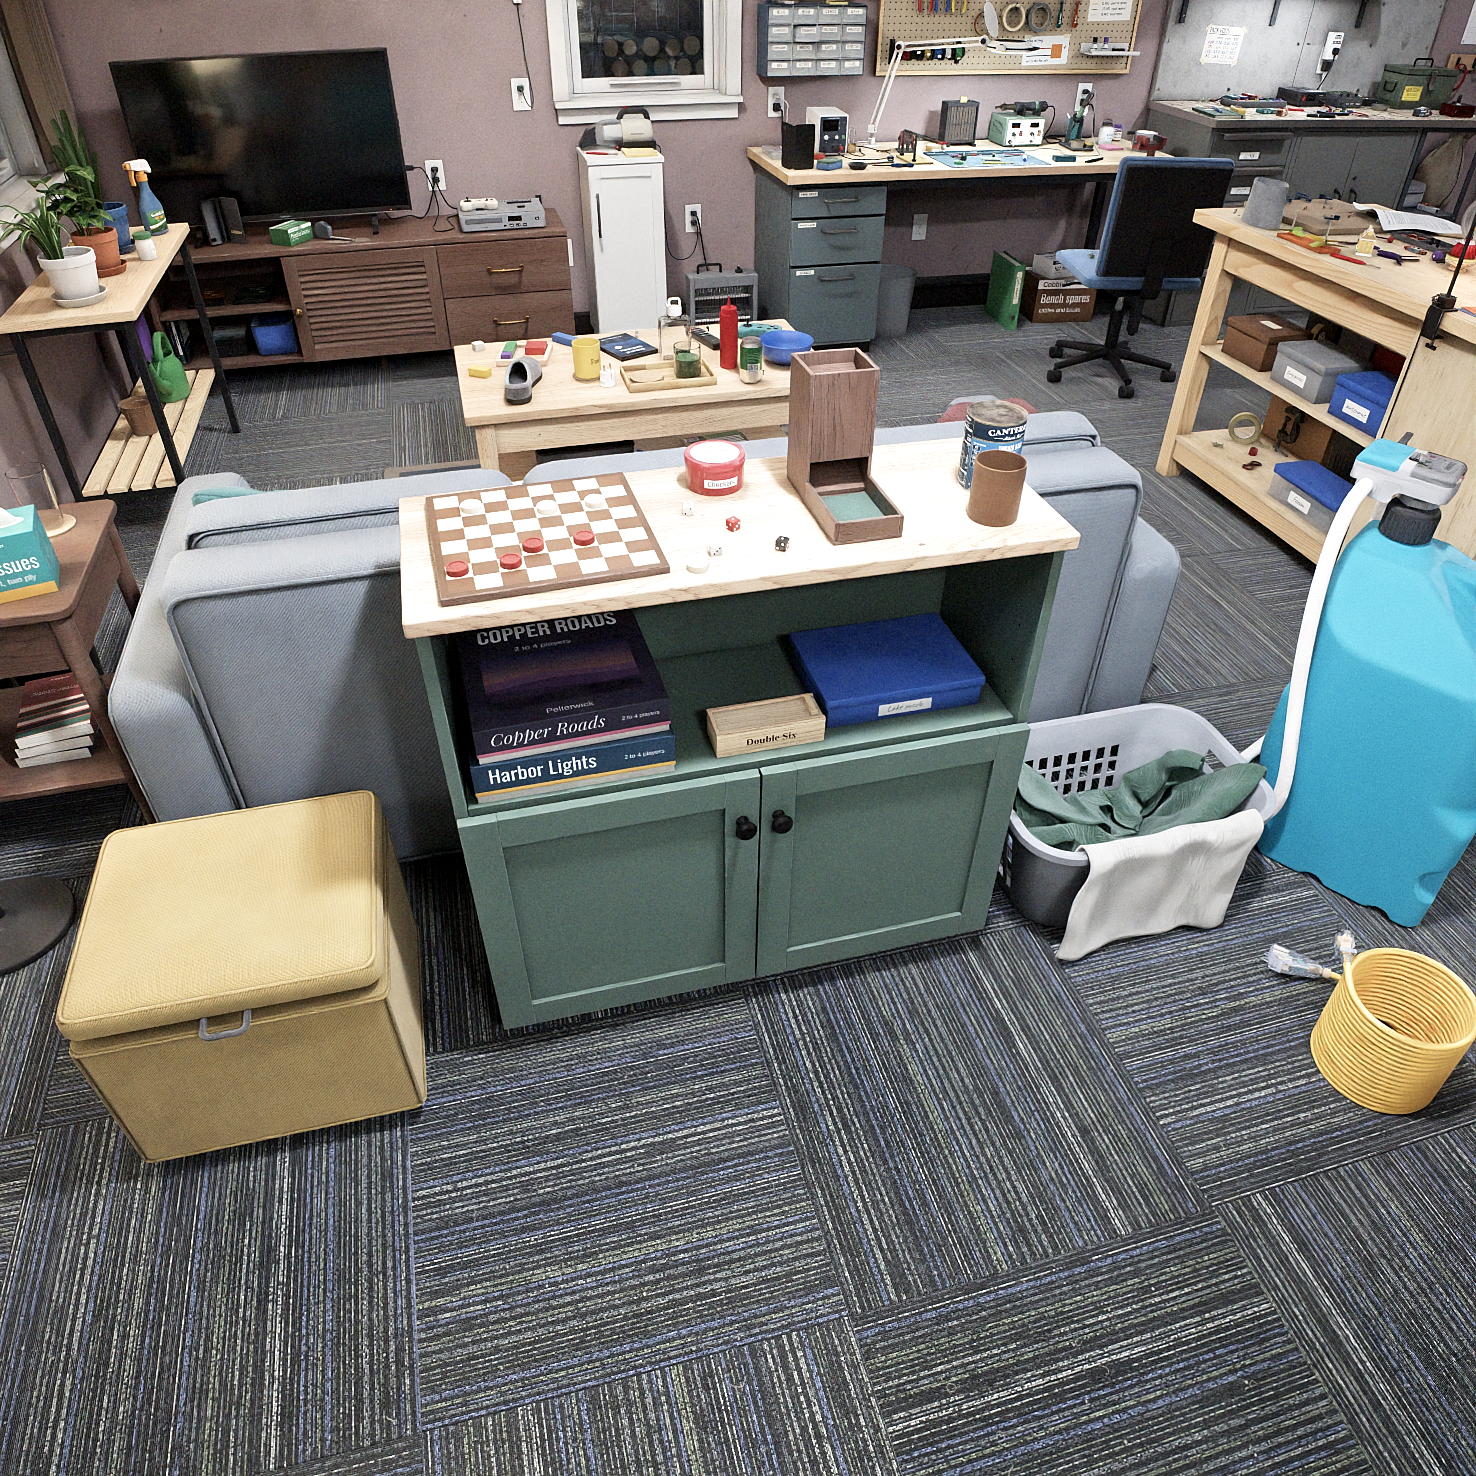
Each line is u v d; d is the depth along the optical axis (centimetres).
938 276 496.2
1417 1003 181.8
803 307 436.5
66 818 228.3
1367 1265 155.0
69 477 296.0
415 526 145.7
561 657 157.8
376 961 149.3
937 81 449.1
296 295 395.2
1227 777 207.5
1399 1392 141.1
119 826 226.6
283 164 386.3
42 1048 182.6
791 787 160.7
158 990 143.3
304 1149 168.9
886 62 437.1
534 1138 171.2
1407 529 188.0
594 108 420.8
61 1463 132.9
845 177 405.2
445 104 407.3
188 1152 162.4
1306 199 324.4
